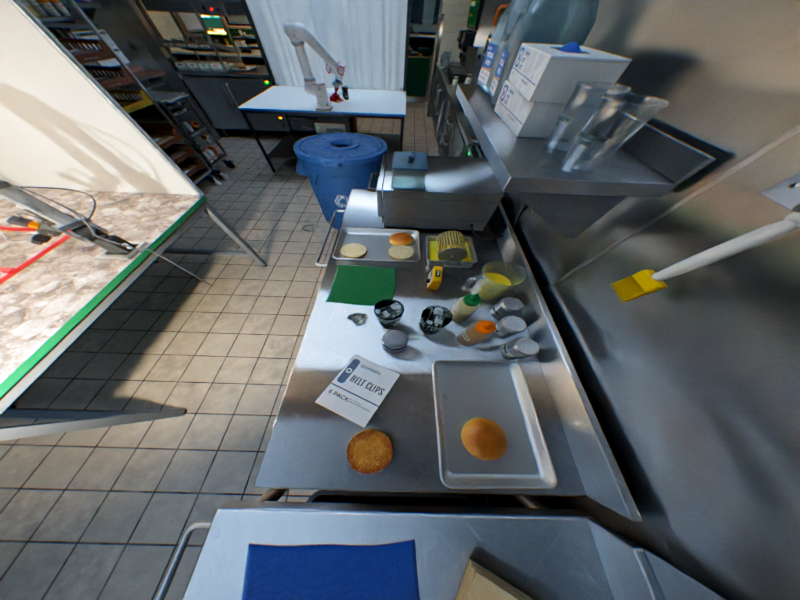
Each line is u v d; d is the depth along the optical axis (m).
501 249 0.907
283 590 0.381
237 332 1.569
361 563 0.402
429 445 0.506
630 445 0.420
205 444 1.172
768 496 0.267
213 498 1.047
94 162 1.105
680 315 0.359
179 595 0.876
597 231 0.519
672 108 0.388
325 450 0.495
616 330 0.460
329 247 2.138
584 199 0.443
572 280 0.583
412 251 0.873
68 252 0.969
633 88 0.458
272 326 1.606
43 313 0.784
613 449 0.450
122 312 1.640
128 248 0.954
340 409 0.522
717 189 0.327
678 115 0.379
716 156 0.330
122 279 0.917
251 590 0.380
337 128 2.907
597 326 0.503
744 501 0.284
